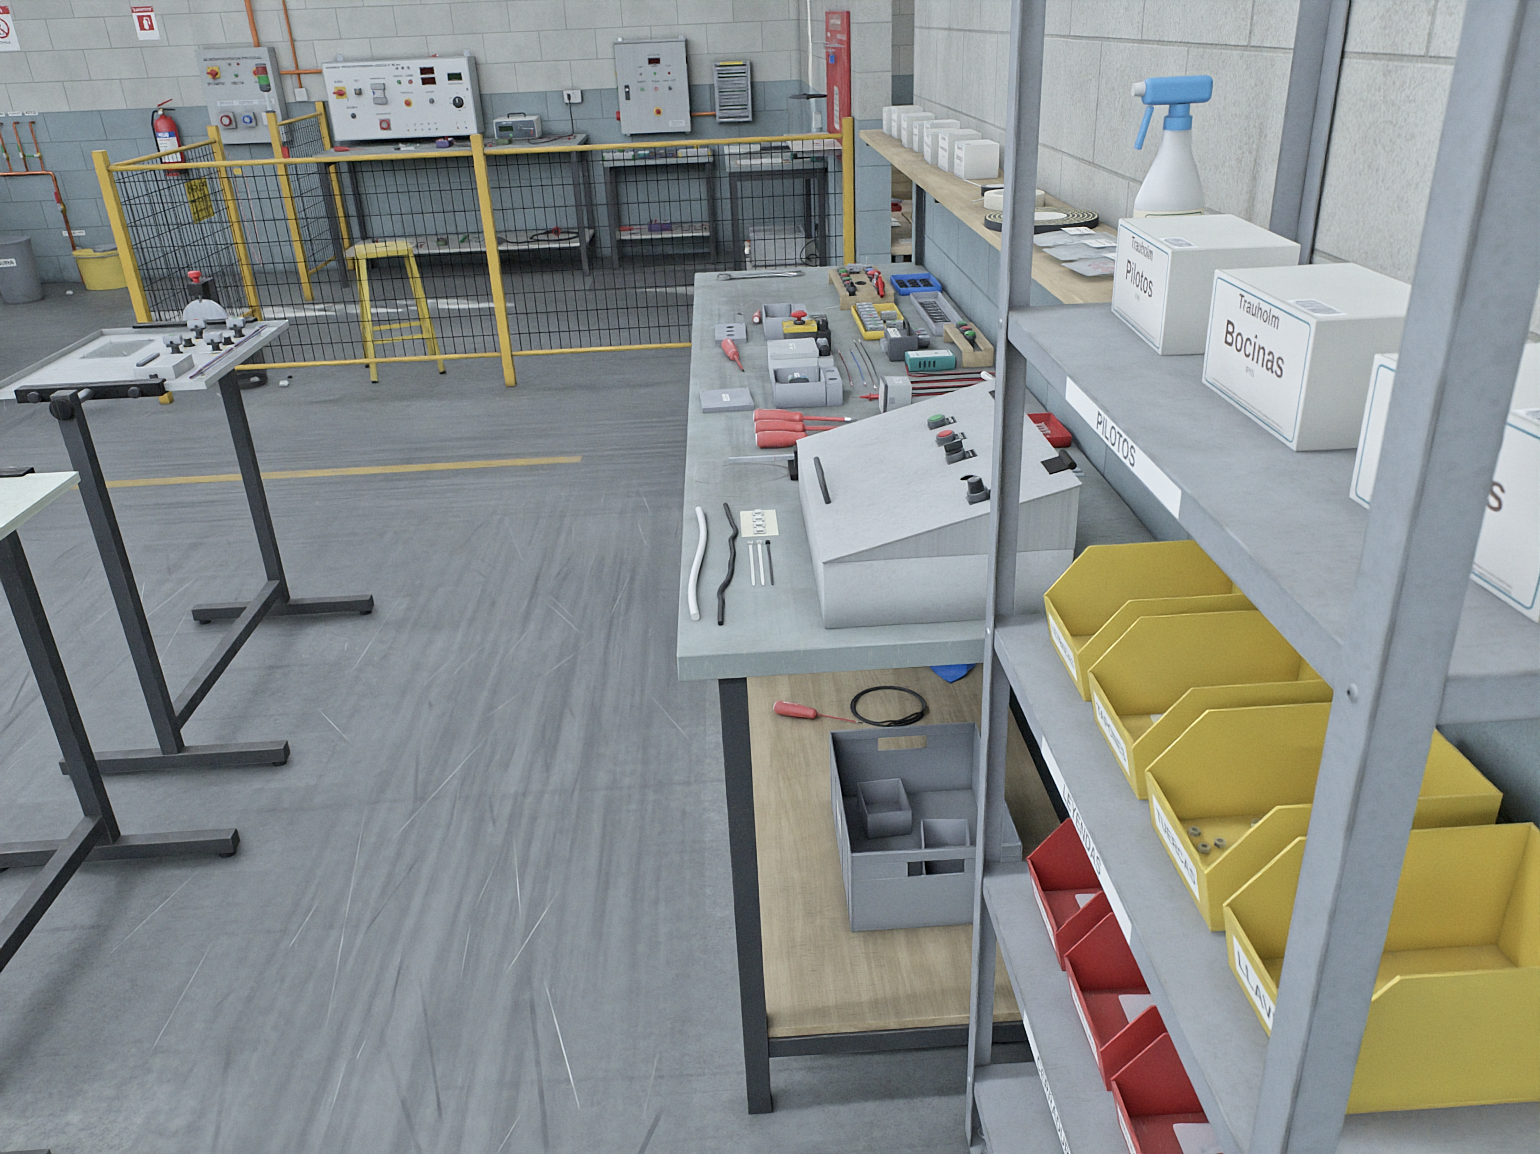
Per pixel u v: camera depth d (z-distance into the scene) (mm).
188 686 3111
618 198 9071
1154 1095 1301
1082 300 1515
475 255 9198
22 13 8346
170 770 3011
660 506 4498
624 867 2595
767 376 2781
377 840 2717
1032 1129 1778
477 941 2405
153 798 2904
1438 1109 843
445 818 2782
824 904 2197
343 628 3686
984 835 1656
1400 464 566
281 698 3314
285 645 3599
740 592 1750
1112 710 1212
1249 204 1486
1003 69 2694
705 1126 1984
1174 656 1280
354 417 5685
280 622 3741
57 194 8771
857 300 3349
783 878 2267
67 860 2473
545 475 4856
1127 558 1435
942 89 3420
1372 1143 820
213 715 3246
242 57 8387
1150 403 1026
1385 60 1171
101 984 2341
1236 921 931
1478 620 655
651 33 8596
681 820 2738
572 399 5813
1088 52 2083
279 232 9053
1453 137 511
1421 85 1114
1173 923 1021
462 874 2596
